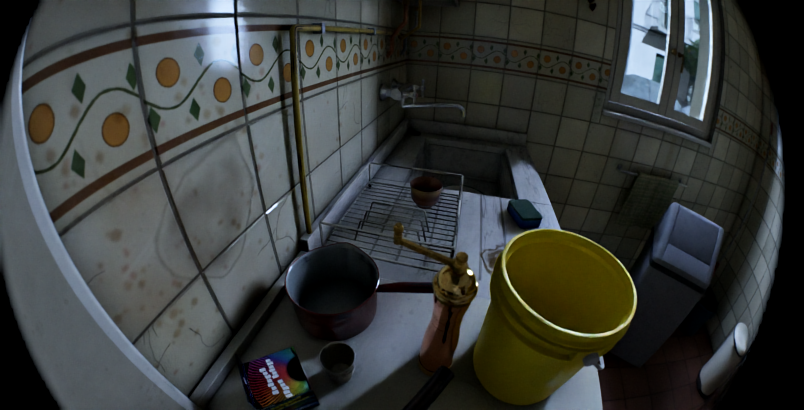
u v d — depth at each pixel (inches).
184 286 11.29
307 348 15.42
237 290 15.29
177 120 10.00
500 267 12.21
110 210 7.38
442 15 43.36
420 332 16.78
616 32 36.15
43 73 3.54
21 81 2.30
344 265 20.11
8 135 2.13
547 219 28.87
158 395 7.69
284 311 17.72
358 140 31.92
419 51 47.45
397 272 22.27
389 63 38.54
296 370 11.99
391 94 36.06
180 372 10.52
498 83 46.22
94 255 6.65
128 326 7.92
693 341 37.79
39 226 3.83
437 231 27.07
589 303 12.49
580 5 35.42
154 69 8.27
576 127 45.27
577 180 49.60
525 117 47.50
